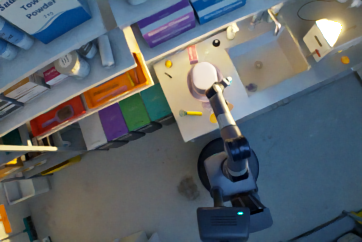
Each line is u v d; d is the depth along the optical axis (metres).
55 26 0.634
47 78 0.941
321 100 2.159
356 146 2.042
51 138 1.625
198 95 1.422
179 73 1.467
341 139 2.075
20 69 0.688
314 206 2.025
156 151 2.325
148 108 1.805
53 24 0.623
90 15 0.661
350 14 1.149
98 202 2.335
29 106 1.006
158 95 1.808
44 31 0.631
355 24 1.137
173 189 2.244
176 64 1.479
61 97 0.985
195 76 1.326
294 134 2.152
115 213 2.292
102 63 0.931
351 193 1.986
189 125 1.407
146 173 2.307
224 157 1.349
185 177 2.244
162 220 2.214
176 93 1.450
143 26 0.861
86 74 0.965
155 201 2.252
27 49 0.695
